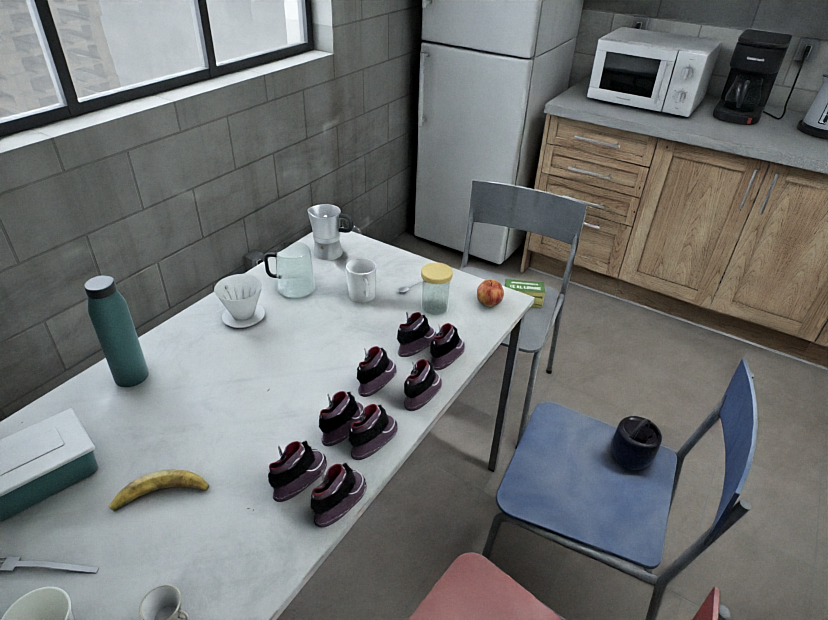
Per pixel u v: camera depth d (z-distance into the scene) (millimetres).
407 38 2788
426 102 2844
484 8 2467
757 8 2476
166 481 1072
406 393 1240
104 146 1690
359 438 1119
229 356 1390
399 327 1367
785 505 1977
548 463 1521
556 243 2910
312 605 1658
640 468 1487
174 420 1223
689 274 2617
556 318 2266
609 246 2762
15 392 1717
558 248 2914
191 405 1259
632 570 1306
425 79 2785
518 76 2531
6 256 1563
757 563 1803
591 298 2933
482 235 3052
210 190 2081
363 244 1832
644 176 2504
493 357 2547
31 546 988
